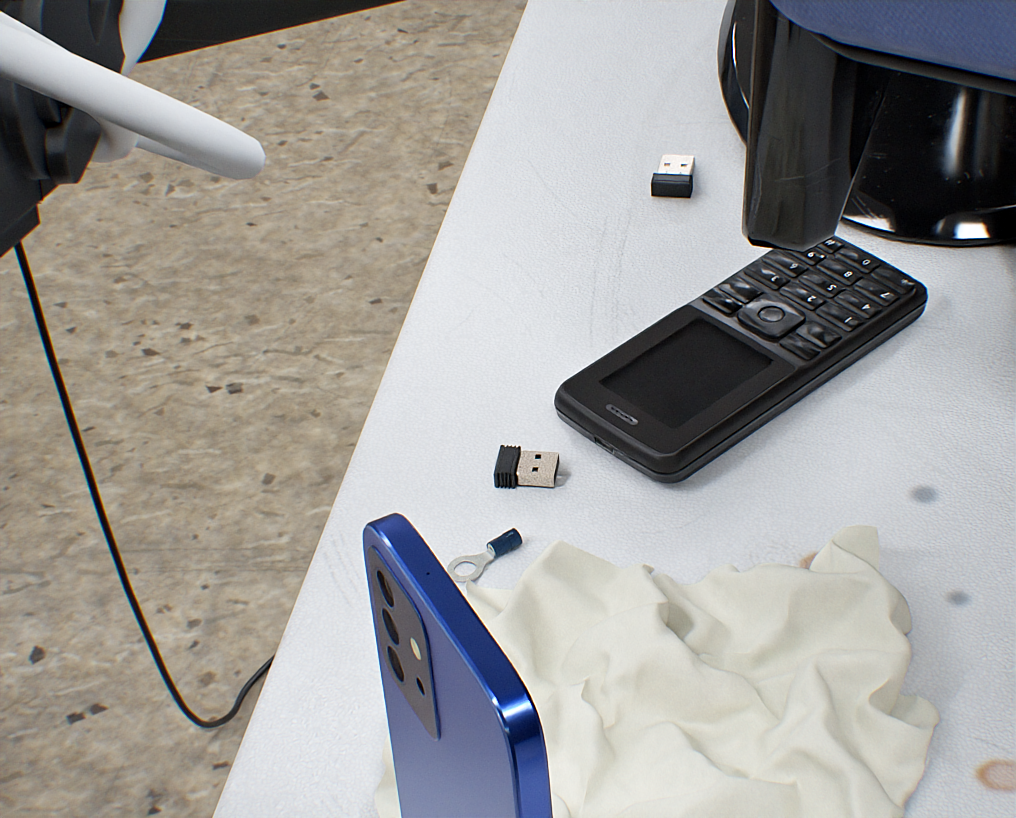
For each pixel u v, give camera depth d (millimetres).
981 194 930
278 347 1899
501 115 1004
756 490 839
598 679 771
